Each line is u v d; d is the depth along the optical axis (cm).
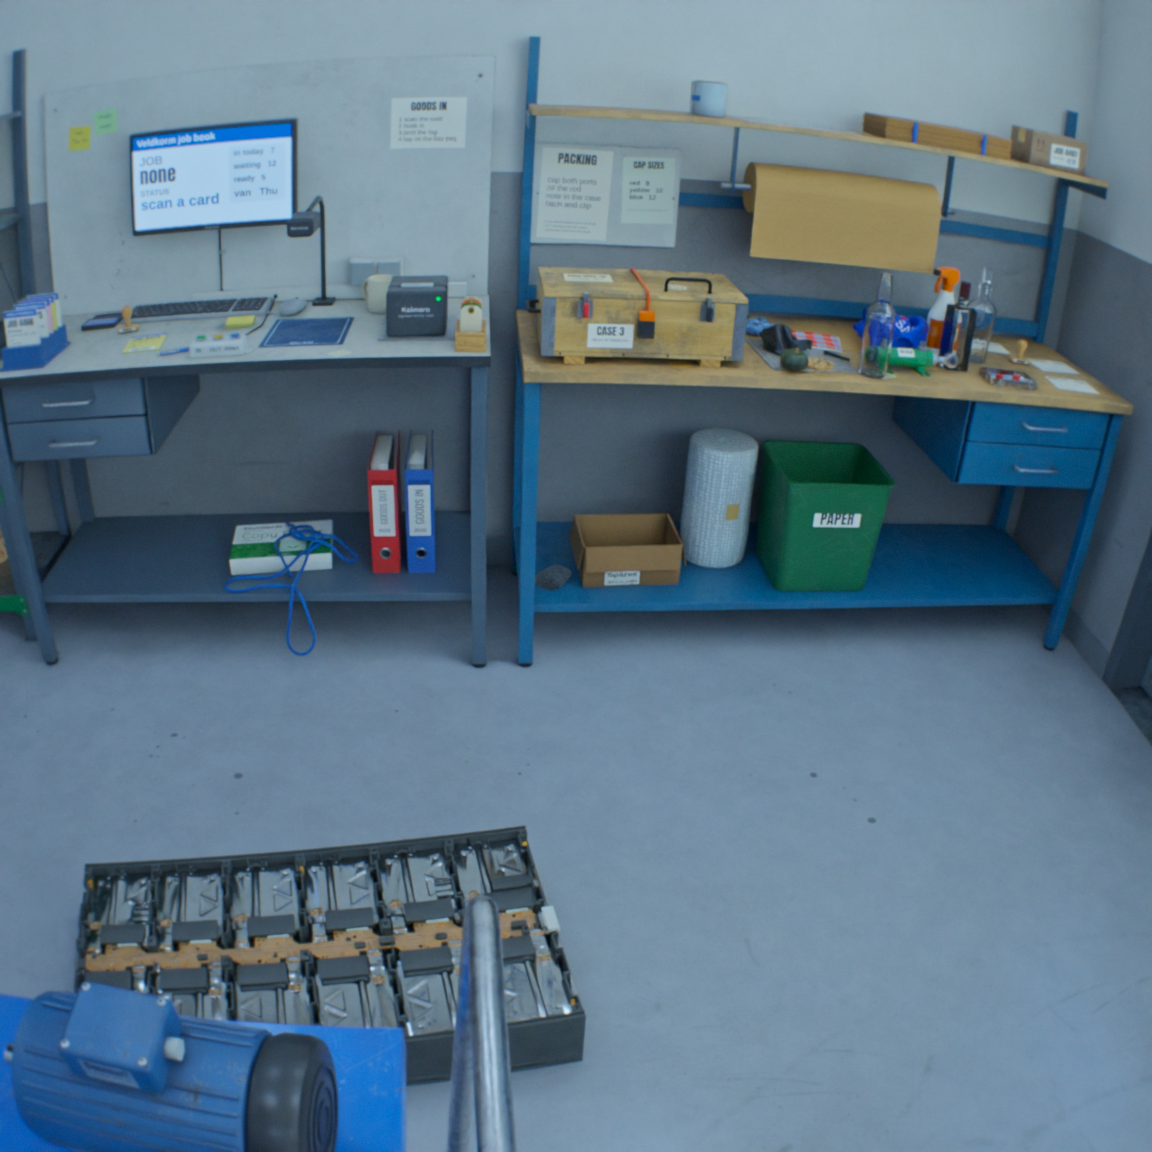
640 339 240.9
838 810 237.3
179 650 277.5
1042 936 199.9
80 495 292.3
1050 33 254.2
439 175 262.0
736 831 230.0
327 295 273.2
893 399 316.5
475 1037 68.4
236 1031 75.2
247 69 237.6
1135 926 200.5
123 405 229.0
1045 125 270.8
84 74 231.1
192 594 264.0
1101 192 259.1
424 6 238.3
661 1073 170.5
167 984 160.5
